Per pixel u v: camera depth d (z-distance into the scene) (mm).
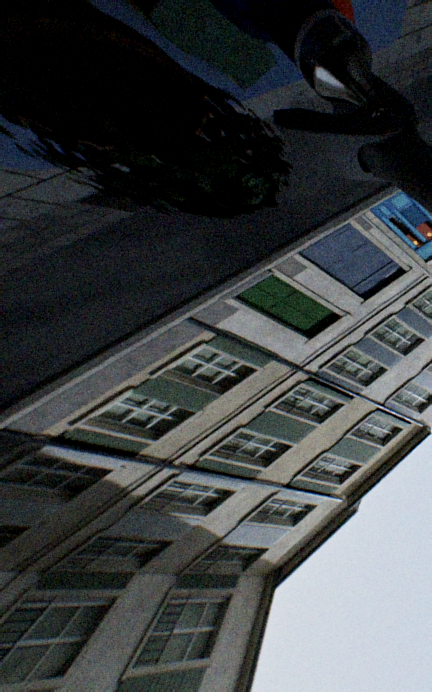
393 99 188
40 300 1414
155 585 5147
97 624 4422
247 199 174
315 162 226
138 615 4727
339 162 218
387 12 299
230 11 117
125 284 1875
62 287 1423
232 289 4561
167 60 143
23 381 2585
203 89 131
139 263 1699
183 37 187
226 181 154
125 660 4281
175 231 1587
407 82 1573
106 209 1074
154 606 4927
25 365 2202
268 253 3767
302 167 1808
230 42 209
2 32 100
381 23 309
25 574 4319
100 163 123
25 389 2903
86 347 2786
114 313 2310
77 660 4013
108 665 4151
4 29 100
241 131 144
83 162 125
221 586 5720
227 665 4909
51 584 4396
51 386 3218
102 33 117
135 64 112
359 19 285
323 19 111
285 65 284
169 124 119
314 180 2179
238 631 5356
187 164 141
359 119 180
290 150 1502
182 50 211
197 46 197
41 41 115
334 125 176
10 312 1352
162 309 3210
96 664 4094
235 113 153
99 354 3199
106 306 2049
